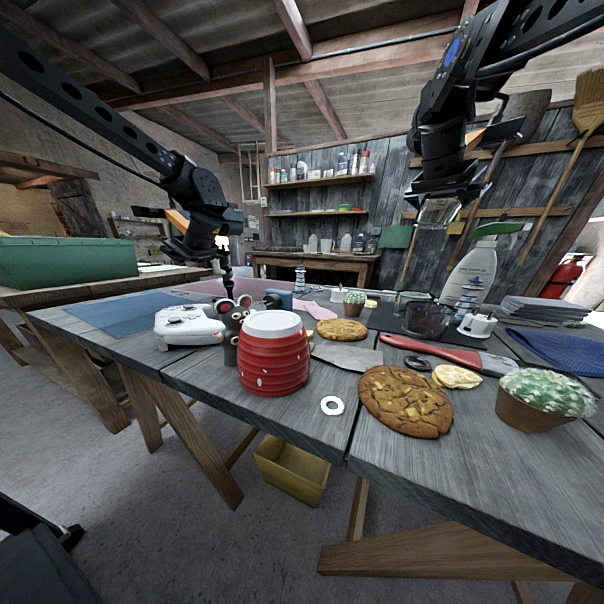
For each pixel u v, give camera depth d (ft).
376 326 1.237
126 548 1.648
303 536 1.740
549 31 0.542
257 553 1.639
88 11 5.229
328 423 0.577
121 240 2.118
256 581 1.504
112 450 2.404
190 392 0.751
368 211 5.917
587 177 4.049
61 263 1.781
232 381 0.739
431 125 0.971
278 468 1.732
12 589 1.119
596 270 7.851
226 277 1.434
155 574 1.524
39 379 3.562
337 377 0.775
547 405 0.492
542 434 0.559
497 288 5.425
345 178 5.395
